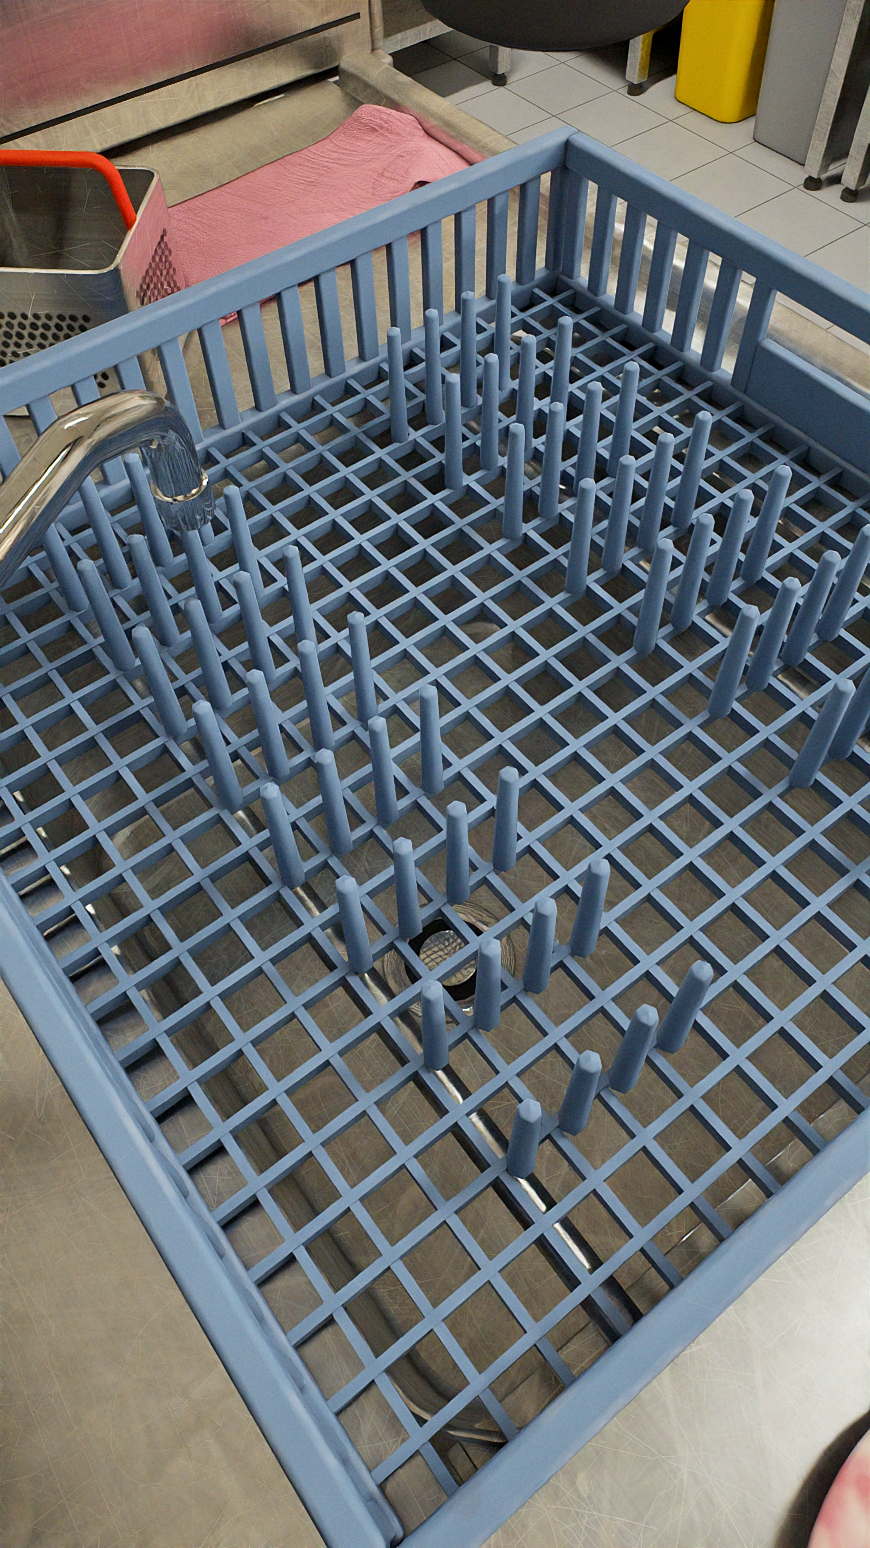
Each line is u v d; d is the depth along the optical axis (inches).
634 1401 13.91
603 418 24.34
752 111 100.78
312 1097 26.56
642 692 19.96
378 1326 19.50
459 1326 23.64
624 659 20.23
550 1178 25.33
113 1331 14.54
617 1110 15.55
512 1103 26.34
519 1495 10.14
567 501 22.68
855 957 16.75
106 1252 15.10
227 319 27.38
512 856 17.49
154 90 31.82
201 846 30.68
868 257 87.75
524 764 18.98
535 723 19.60
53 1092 16.39
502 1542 13.12
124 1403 14.06
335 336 24.22
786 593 17.64
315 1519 10.10
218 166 31.79
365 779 19.04
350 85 33.83
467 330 22.91
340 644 20.66
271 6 32.30
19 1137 16.03
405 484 23.32
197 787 19.06
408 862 15.20
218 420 24.02
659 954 16.87
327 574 21.94
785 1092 26.30
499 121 102.11
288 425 24.47
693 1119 26.00
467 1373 13.74
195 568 19.82
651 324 25.48
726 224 22.19
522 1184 15.55
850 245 88.79
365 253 23.15
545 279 27.12
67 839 26.96
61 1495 13.52
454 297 27.73
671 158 97.40
